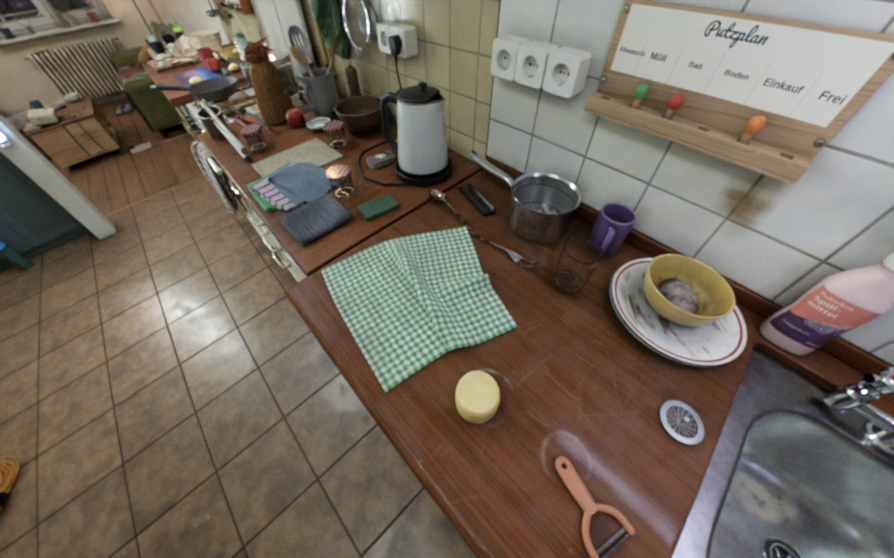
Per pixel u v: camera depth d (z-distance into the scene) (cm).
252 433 132.0
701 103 47.3
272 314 172.8
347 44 109.5
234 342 161.7
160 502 115.6
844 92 35.9
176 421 135.7
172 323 170.6
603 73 55.6
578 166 70.5
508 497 40.2
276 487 118.8
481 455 43.6
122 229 228.7
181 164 291.3
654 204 62.0
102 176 284.0
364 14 96.8
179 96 148.4
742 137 44.2
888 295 39.1
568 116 65.9
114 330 168.5
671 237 62.8
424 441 45.0
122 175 283.2
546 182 75.1
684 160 53.9
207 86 149.4
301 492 117.6
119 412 138.6
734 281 57.9
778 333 51.2
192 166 287.6
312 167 92.7
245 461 124.9
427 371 52.0
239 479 120.7
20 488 118.6
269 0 134.6
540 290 62.4
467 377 46.0
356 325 57.8
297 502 115.5
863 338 47.0
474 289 61.7
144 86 294.8
